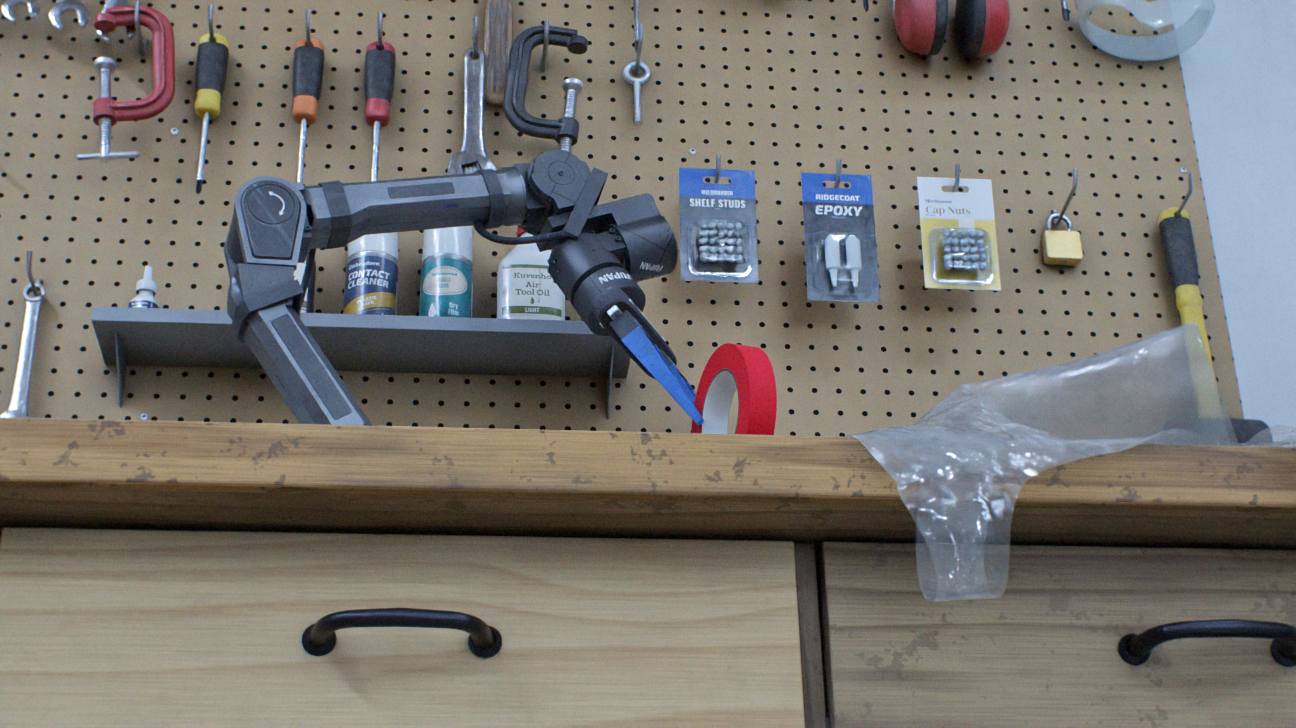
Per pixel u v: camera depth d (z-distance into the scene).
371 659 1.184
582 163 1.824
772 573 1.237
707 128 2.154
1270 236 2.193
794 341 2.042
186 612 1.185
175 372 1.951
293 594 1.197
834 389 2.021
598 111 2.149
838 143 2.163
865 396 2.021
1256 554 1.279
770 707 1.196
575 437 1.197
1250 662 1.243
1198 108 2.266
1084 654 1.234
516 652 1.195
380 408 1.956
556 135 2.064
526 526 1.229
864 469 1.208
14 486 1.152
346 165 2.083
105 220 2.022
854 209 2.050
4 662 1.159
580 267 1.776
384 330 1.898
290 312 1.675
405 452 1.181
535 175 1.801
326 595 1.199
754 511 1.217
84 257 1.999
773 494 1.194
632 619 1.213
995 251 2.050
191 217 2.034
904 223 2.123
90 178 2.043
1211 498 1.224
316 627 1.163
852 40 2.230
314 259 1.966
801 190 2.129
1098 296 2.107
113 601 1.183
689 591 1.225
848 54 2.221
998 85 2.223
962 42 2.207
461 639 1.195
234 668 1.172
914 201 2.138
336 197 1.735
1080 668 1.229
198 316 1.879
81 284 1.985
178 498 1.178
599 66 2.177
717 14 2.227
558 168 1.813
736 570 1.235
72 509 1.189
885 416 2.012
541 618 1.207
